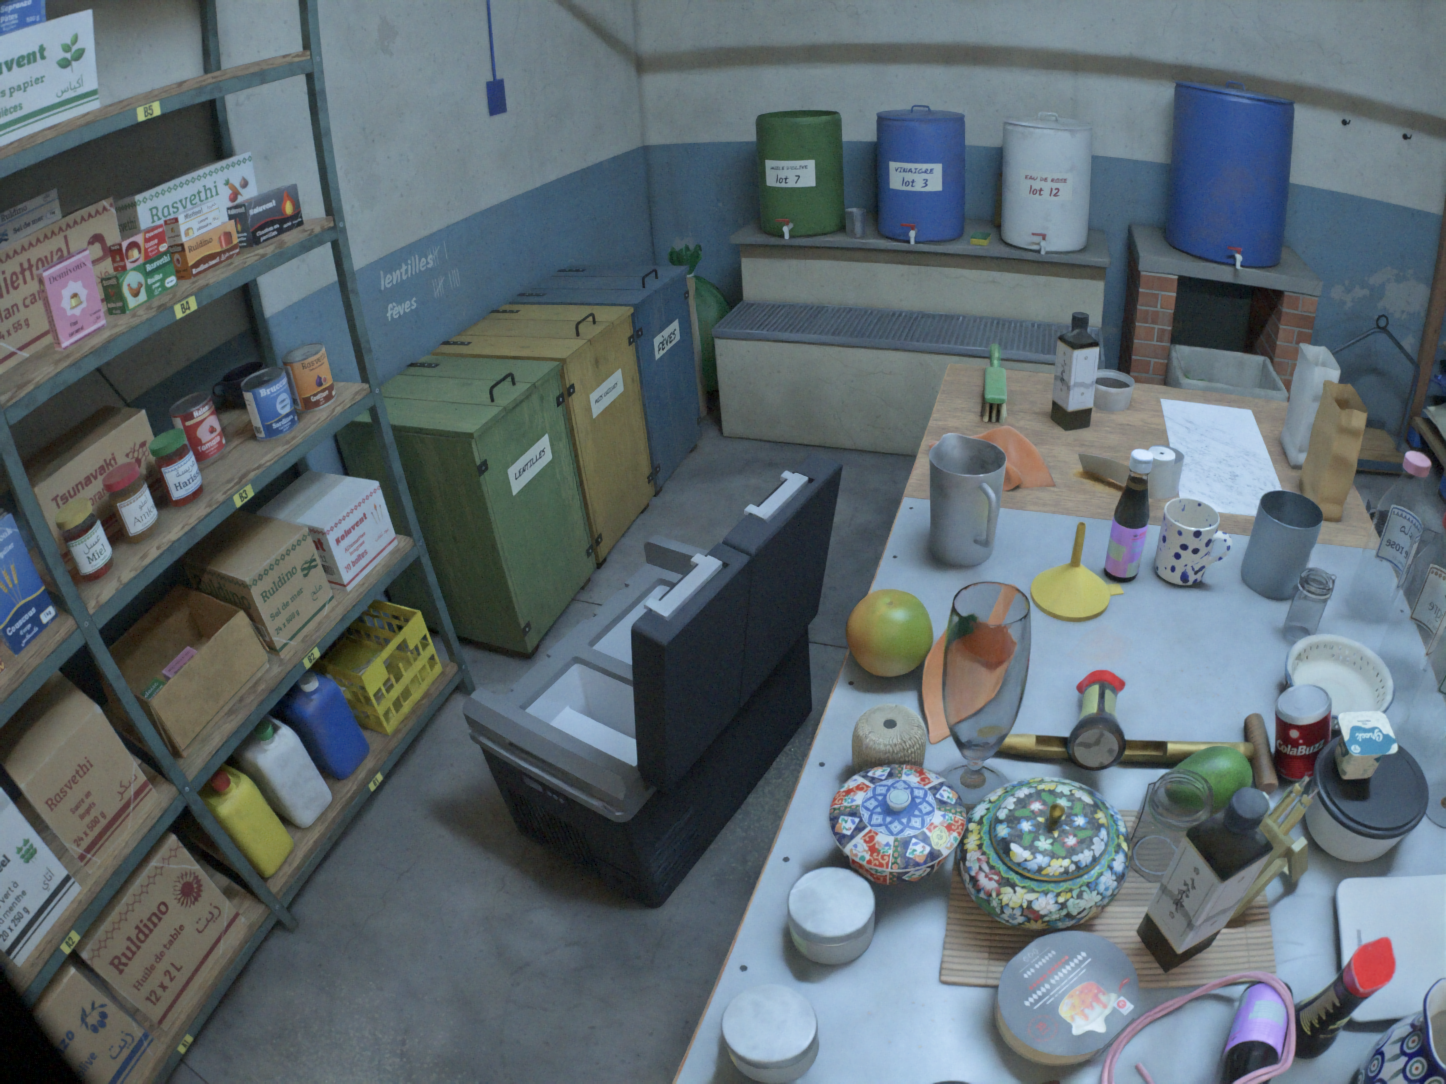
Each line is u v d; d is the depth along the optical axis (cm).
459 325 254.0
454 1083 116.9
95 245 105.5
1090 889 63.0
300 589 152.9
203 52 135.6
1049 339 297.9
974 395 163.7
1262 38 258.6
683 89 338.9
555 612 233.7
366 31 185.6
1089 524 123.7
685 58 331.3
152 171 131.7
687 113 344.3
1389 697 79.8
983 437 140.1
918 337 302.0
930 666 95.5
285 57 123.2
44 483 99.6
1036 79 297.4
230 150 149.0
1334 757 71.2
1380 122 256.5
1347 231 284.1
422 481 200.4
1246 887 55.9
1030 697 93.9
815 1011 61.8
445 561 213.0
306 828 155.1
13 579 85.1
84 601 98.4
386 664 203.5
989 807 71.8
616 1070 123.5
